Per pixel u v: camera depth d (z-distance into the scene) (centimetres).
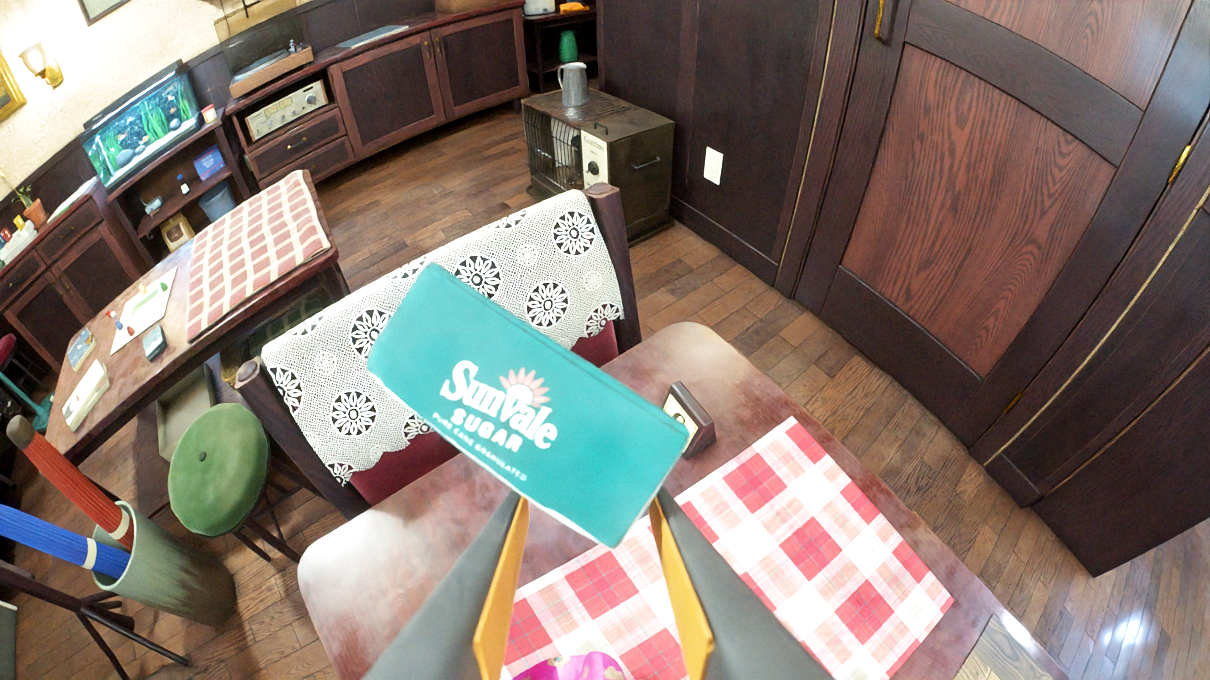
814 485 47.0
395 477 51.0
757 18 102.7
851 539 42.7
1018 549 92.1
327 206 205.1
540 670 34.6
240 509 66.4
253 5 139.1
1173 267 42.3
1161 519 55.3
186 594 68.9
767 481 47.7
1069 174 58.8
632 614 39.4
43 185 96.9
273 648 80.7
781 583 40.5
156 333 72.6
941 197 91.6
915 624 35.6
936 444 117.4
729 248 166.3
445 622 7.1
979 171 78.9
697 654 7.5
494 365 12.5
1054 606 77.7
